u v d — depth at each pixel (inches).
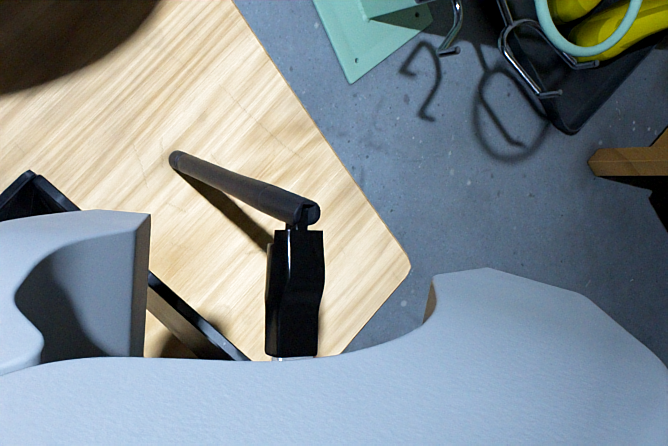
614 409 2.96
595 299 63.79
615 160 59.68
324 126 51.03
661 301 66.98
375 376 3.04
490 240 58.46
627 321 65.59
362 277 13.16
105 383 2.88
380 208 53.81
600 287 63.87
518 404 2.92
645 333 66.63
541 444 2.70
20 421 2.63
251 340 12.33
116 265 5.00
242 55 11.68
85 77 10.66
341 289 12.99
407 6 47.87
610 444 2.73
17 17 10.18
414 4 47.38
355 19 50.81
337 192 12.73
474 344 3.39
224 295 12.02
